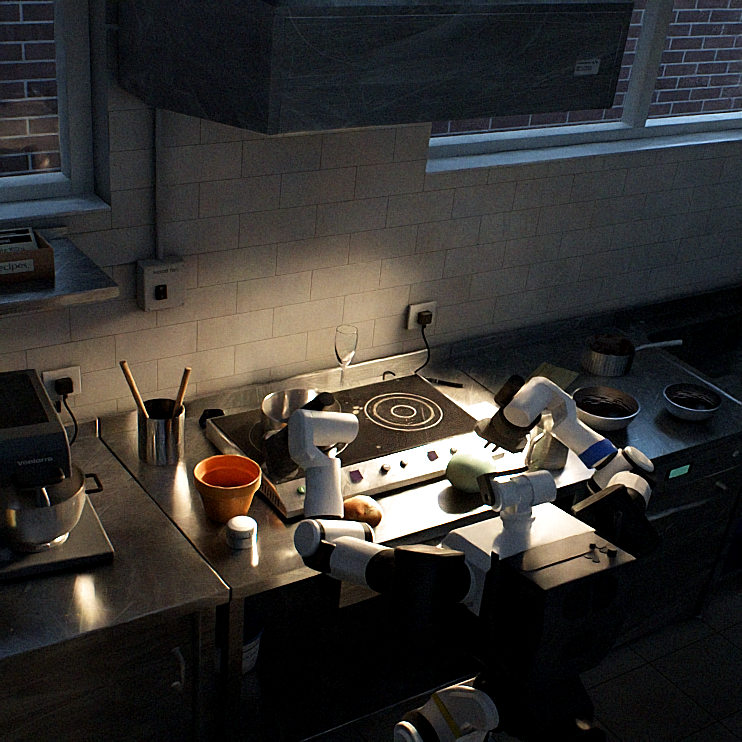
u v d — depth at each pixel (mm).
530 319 3645
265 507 2760
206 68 2145
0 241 2376
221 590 2486
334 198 2962
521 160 3272
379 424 3014
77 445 2874
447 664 3326
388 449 2918
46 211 2544
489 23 2176
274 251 2944
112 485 2753
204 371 3021
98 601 2404
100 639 2356
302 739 3012
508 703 2248
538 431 3018
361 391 3146
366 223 3066
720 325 4073
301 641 3327
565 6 2257
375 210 3059
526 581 2034
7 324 2625
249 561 2581
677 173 3672
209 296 2904
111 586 2449
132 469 2819
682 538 3550
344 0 2015
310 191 2908
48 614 2350
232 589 2503
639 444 3238
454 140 3233
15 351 2673
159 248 2719
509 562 2071
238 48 2035
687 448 3259
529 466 3067
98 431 2929
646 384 3548
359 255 3110
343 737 3283
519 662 2115
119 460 2852
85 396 2850
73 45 2461
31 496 2545
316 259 3035
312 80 2025
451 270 3335
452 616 2093
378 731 3320
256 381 3140
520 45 2246
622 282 3807
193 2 2120
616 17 2347
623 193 3578
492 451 2794
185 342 2937
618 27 2365
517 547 2122
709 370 4171
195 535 2634
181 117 2599
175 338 2913
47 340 2706
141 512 2679
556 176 3373
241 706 3082
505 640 2133
